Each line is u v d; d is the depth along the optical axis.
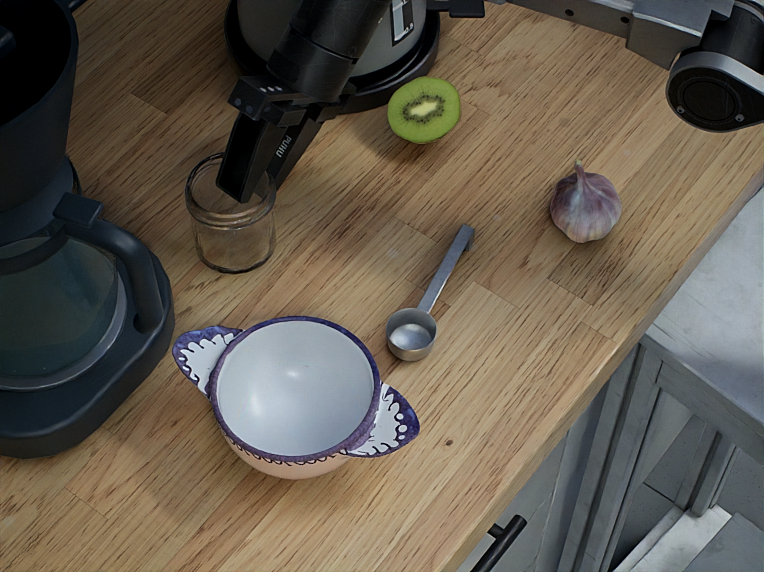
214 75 1.206
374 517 1.020
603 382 1.113
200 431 1.048
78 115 1.183
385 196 1.149
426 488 1.031
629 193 1.157
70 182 0.916
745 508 2.060
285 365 1.049
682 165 1.173
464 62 1.219
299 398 1.050
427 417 1.057
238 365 1.028
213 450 1.041
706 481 1.812
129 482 1.027
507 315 1.100
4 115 0.898
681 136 1.188
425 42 1.206
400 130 1.152
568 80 1.213
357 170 1.161
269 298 1.101
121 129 1.177
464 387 1.070
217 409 0.986
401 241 1.129
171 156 1.164
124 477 1.029
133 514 1.016
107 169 1.157
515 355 1.083
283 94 1.006
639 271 1.122
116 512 1.016
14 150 0.808
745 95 0.947
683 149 1.181
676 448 2.102
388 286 1.109
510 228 1.137
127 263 0.922
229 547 1.006
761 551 1.750
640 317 1.102
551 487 1.393
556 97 1.203
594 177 1.113
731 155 1.180
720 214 1.151
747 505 2.062
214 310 1.095
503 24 1.242
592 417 1.372
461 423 1.056
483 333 1.092
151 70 1.208
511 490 1.051
